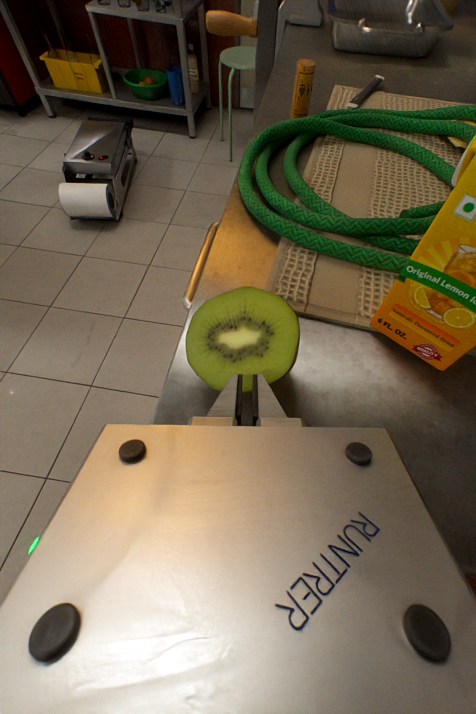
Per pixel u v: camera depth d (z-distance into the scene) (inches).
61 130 82.05
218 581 2.03
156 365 46.49
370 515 2.44
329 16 17.87
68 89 80.34
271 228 9.40
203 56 83.34
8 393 43.07
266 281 8.40
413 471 6.08
